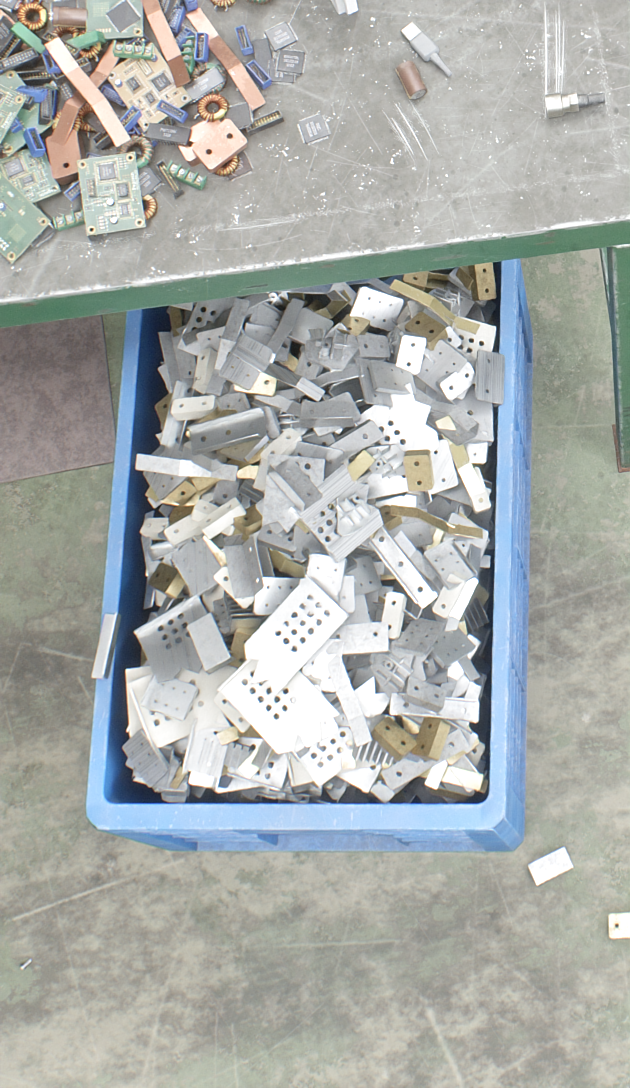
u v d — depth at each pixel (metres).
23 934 2.388
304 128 1.755
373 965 2.375
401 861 2.411
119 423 2.210
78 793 2.437
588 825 2.423
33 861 2.413
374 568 2.118
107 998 2.365
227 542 2.123
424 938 2.384
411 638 2.084
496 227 1.728
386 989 2.366
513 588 2.309
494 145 1.751
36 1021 2.358
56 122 1.745
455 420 2.147
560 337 2.612
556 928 2.386
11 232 1.717
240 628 2.070
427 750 2.060
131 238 1.727
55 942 2.385
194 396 2.163
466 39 1.783
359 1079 2.336
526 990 2.365
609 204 1.734
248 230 1.728
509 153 1.749
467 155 1.749
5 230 1.718
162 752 2.088
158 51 1.781
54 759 2.450
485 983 2.368
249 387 2.128
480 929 2.386
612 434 2.572
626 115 1.759
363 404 2.162
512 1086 2.333
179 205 1.736
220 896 2.400
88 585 2.515
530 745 2.452
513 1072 2.337
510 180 1.741
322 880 2.405
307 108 1.763
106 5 1.775
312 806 2.083
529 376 2.579
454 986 2.367
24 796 2.437
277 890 2.401
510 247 1.755
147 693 2.084
